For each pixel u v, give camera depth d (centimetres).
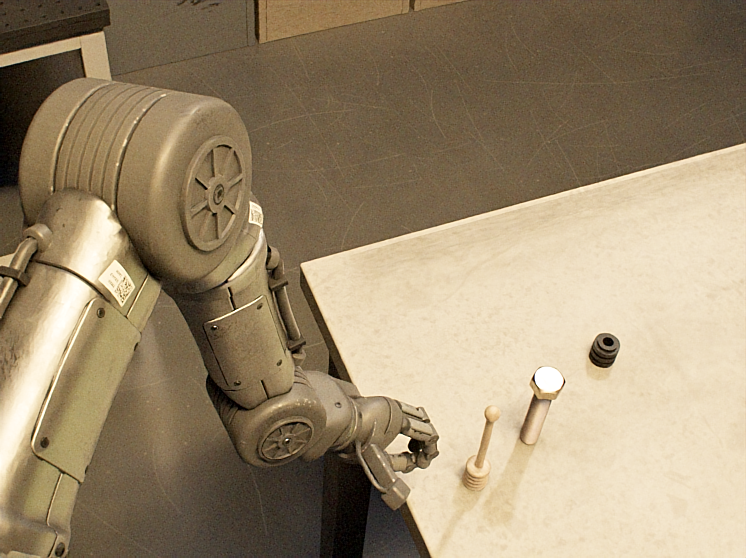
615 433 91.0
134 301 46.2
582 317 98.3
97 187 45.0
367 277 99.6
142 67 240.5
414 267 100.7
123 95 46.7
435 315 97.4
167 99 46.1
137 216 44.6
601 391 93.6
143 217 44.5
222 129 47.5
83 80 48.4
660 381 94.6
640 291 100.6
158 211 44.4
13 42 142.4
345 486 121.6
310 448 68.3
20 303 43.7
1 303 43.2
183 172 45.2
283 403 63.5
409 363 94.1
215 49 244.8
